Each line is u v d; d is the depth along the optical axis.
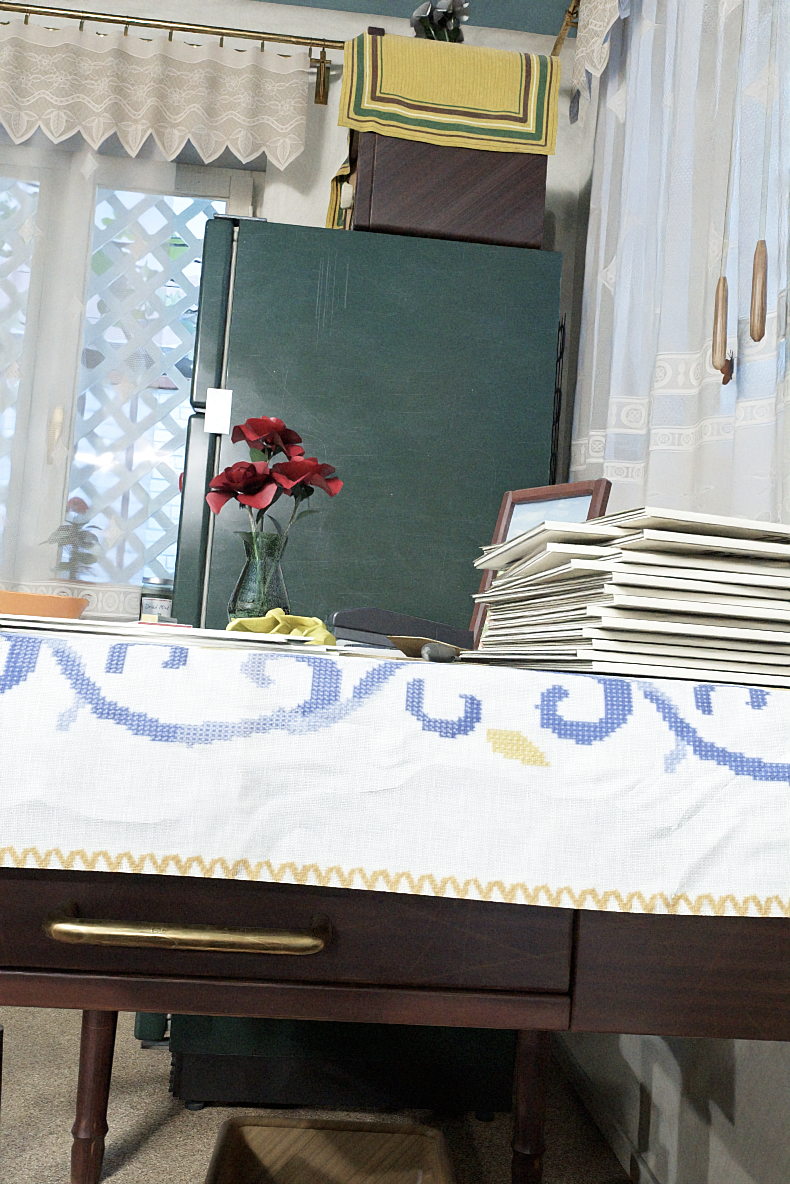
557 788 0.410
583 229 2.521
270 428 1.141
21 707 0.402
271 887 0.460
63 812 0.398
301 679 0.416
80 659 0.410
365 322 1.885
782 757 0.417
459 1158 1.672
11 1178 1.510
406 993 0.465
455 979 0.463
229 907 0.458
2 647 0.409
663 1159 1.539
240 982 0.460
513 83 1.953
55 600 0.700
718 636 0.488
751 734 0.422
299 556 1.845
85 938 0.415
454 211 1.925
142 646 0.416
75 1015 2.195
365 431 1.871
